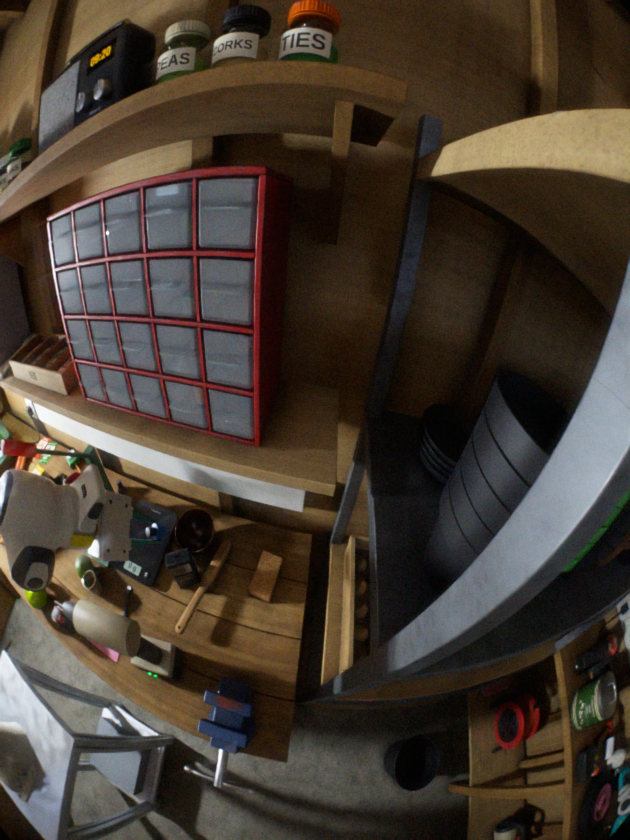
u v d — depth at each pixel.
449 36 0.175
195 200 0.220
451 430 0.444
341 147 0.208
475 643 0.224
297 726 0.930
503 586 0.089
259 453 0.375
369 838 0.463
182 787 0.566
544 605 0.240
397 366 0.515
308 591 1.135
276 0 0.178
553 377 0.455
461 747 0.767
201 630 0.533
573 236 0.119
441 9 0.145
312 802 0.634
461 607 0.118
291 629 0.578
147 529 0.487
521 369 0.466
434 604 0.148
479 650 0.217
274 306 0.349
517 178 0.103
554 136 0.052
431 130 0.241
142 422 0.380
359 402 0.571
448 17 0.151
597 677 0.273
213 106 0.174
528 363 0.455
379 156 0.325
